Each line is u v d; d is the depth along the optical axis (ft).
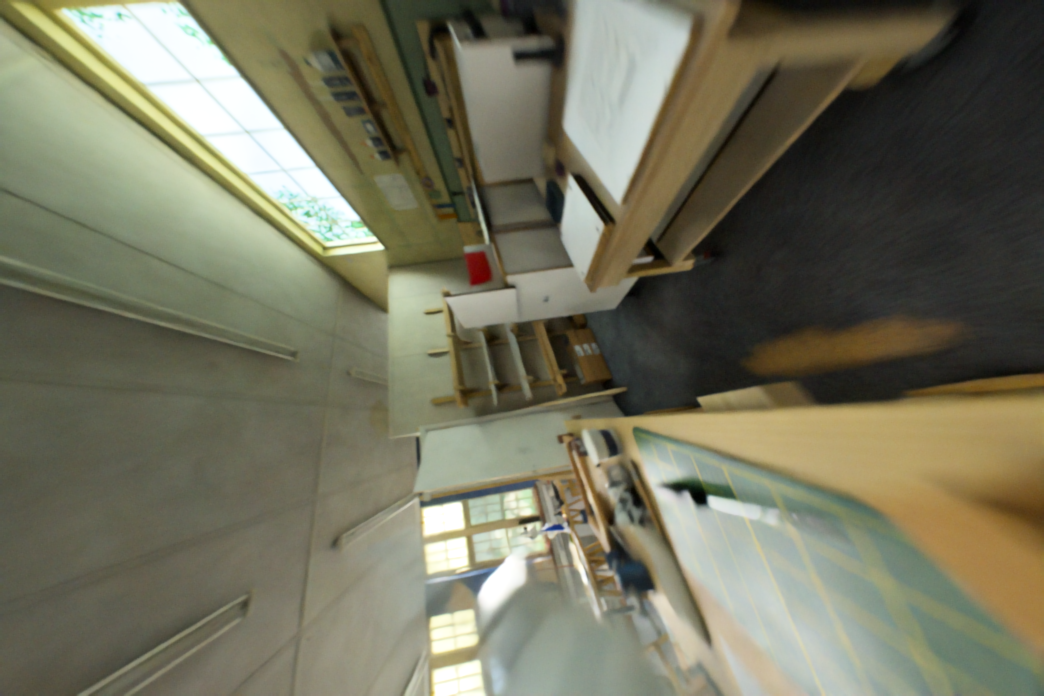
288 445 7.359
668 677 0.175
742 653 1.032
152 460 4.698
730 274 3.137
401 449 13.450
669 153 1.608
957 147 1.505
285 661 5.913
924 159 1.622
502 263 3.749
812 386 2.577
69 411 3.979
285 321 8.374
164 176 6.070
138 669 3.870
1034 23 1.234
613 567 2.078
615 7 1.529
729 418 0.778
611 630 0.222
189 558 4.834
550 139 3.253
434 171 8.035
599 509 2.540
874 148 1.805
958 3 1.395
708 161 2.319
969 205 1.515
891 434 0.436
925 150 1.610
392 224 9.700
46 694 3.275
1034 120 1.288
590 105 2.063
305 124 6.387
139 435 4.622
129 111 5.664
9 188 3.966
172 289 5.654
